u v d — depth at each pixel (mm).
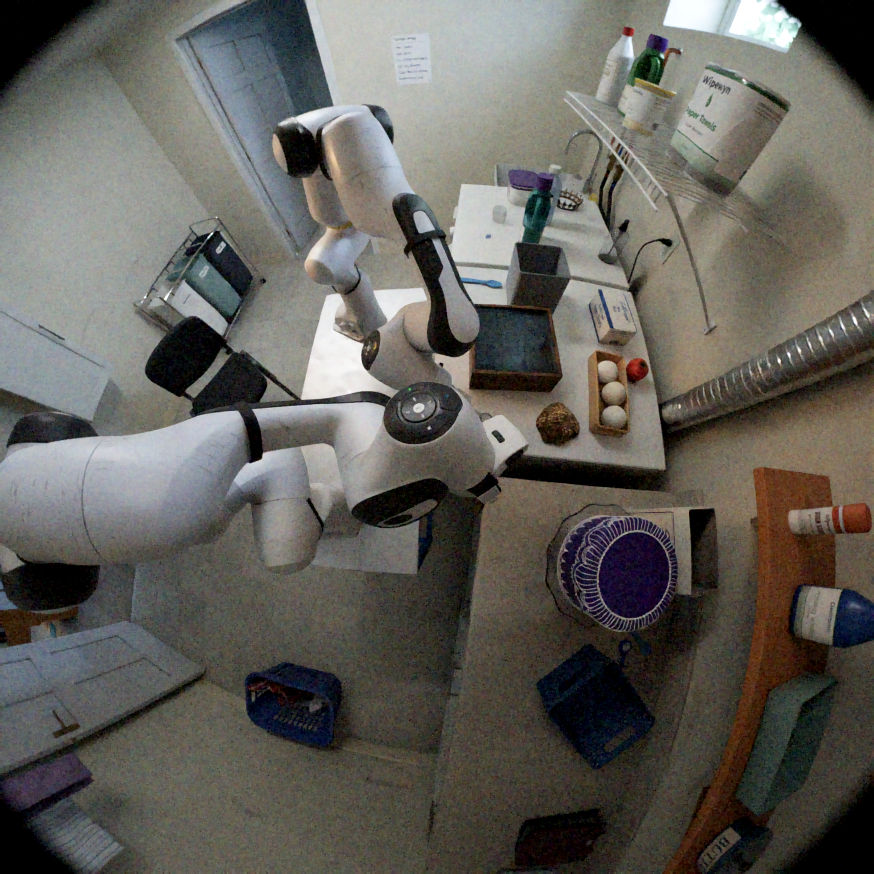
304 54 1181
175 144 981
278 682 1063
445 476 254
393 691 1257
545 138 1094
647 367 619
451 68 778
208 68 603
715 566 373
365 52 689
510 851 342
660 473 728
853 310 136
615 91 408
